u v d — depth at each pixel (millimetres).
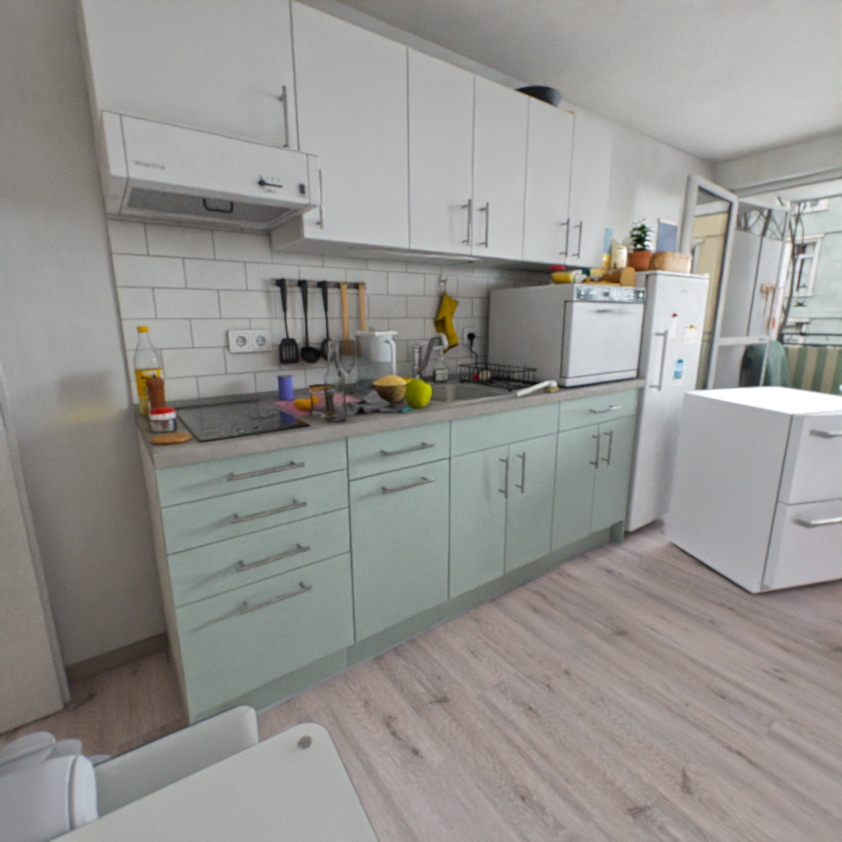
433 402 1630
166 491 1087
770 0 1655
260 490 1222
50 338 1355
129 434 1518
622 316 2077
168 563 1118
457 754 1278
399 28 1816
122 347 1464
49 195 1299
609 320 2023
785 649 1678
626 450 2305
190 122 1190
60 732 1350
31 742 375
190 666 1195
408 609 1616
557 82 2228
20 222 1273
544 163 1958
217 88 1212
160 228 1460
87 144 1327
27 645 1337
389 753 1282
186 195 1182
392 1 1654
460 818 1115
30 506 1312
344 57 1390
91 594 1535
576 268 2328
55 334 1360
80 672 1546
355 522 1419
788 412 1801
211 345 1608
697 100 2418
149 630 1663
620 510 2377
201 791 329
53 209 1309
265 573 1273
